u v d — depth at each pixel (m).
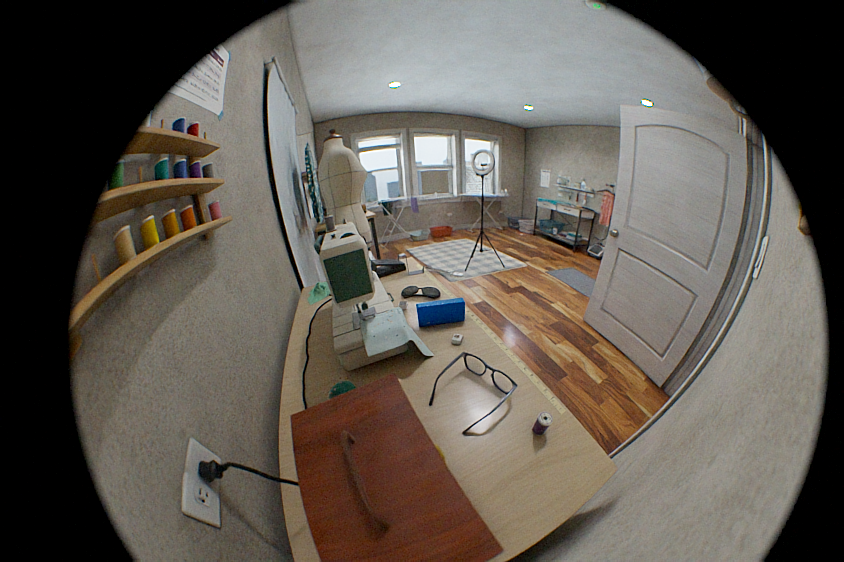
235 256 0.357
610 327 1.603
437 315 0.609
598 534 0.193
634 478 0.286
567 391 1.314
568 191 3.511
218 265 0.281
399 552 0.144
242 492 0.196
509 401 0.432
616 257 1.328
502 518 0.266
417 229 4.333
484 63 0.944
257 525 0.183
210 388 0.218
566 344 1.655
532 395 0.439
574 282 2.544
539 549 0.304
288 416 0.403
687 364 0.961
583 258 3.381
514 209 4.927
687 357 0.960
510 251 3.417
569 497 0.274
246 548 0.126
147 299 0.085
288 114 0.590
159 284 0.108
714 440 0.108
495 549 0.145
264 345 0.475
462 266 2.878
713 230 0.489
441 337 0.589
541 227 4.221
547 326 1.839
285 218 0.781
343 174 0.791
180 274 0.158
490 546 0.147
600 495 0.382
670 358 1.086
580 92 1.109
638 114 0.467
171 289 0.138
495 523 0.260
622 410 1.148
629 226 1.103
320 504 0.172
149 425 0.067
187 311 0.182
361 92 1.422
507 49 0.617
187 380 0.164
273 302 0.596
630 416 1.103
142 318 0.077
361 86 1.255
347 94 1.368
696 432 0.172
